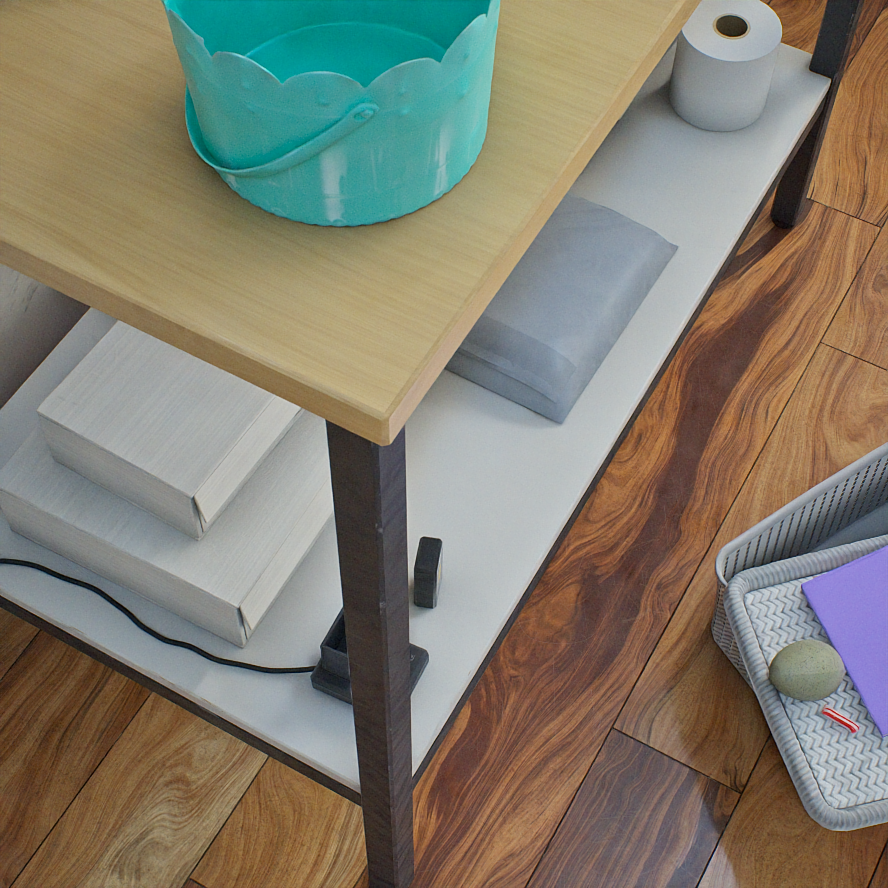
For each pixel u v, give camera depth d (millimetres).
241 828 1608
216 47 916
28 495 1412
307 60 941
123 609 1439
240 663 1409
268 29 946
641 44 955
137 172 894
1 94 928
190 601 1396
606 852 1596
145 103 924
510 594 1456
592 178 1748
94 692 1691
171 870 1583
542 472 1531
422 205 876
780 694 1535
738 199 1732
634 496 1834
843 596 1564
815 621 1581
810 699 1503
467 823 1612
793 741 1494
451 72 795
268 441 1396
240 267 855
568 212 1662
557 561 1785
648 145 1777
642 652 1722
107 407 1369
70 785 1632
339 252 861
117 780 1636
